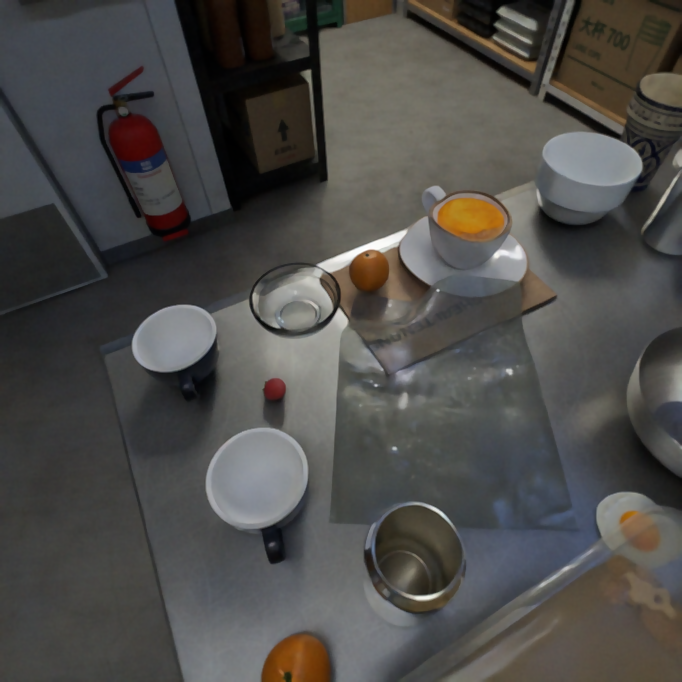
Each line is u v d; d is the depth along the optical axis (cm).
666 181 68.5
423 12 294.8
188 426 47.1
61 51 124.5
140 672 100.2
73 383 145.3
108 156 138.4
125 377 50.9
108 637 104.2
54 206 143.6
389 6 313.5
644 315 53.7
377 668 34.6
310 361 51.4
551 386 48.5
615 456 43.7
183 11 135.9
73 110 135.6
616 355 50.5
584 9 205.0
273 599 37.5
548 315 54.1
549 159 63.2
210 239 184.0
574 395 47.7
